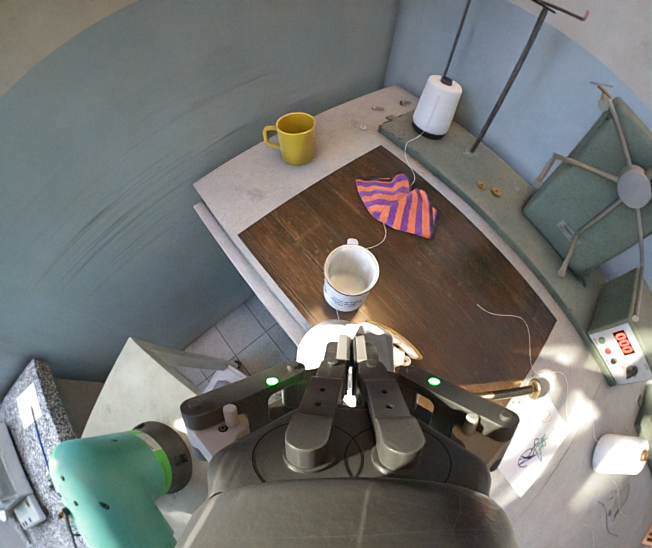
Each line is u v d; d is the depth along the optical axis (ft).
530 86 1.292
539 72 1.148
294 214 1.650
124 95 1.008
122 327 2.493
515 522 0.923
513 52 1.194
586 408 1.172
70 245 1.381
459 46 1.502
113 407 1.348
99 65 0.757
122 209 1.582
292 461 0.198
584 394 1.213
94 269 1.709
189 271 2.767
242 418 0.290
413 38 1.749
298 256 1.545
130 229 1.767
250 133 1.947
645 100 0.555
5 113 0.481
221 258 3.046
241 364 4.092
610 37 0.492
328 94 2.124
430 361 1.338
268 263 1.526
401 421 0.226
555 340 1.370
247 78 1.500
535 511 0.931
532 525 0.887
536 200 1.460
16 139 0.629
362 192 1.674
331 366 0.388
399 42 1.887
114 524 0.516
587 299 1.405
